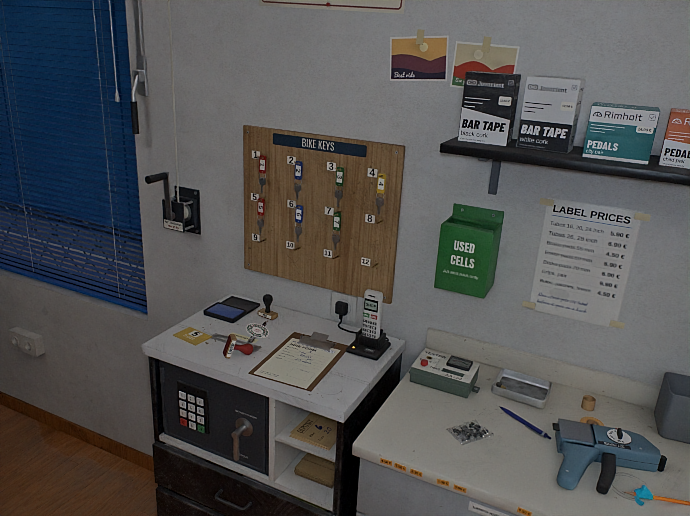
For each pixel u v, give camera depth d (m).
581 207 1.398
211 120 1.796
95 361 2.396
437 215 1.565
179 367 1.604
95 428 2.532
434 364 1.501
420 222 1.592
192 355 1.568
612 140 1.195
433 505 1.236
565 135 1.252
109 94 2.074
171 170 1.924
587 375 1.486
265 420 1.525
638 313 1.414
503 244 1.510
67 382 2.524
